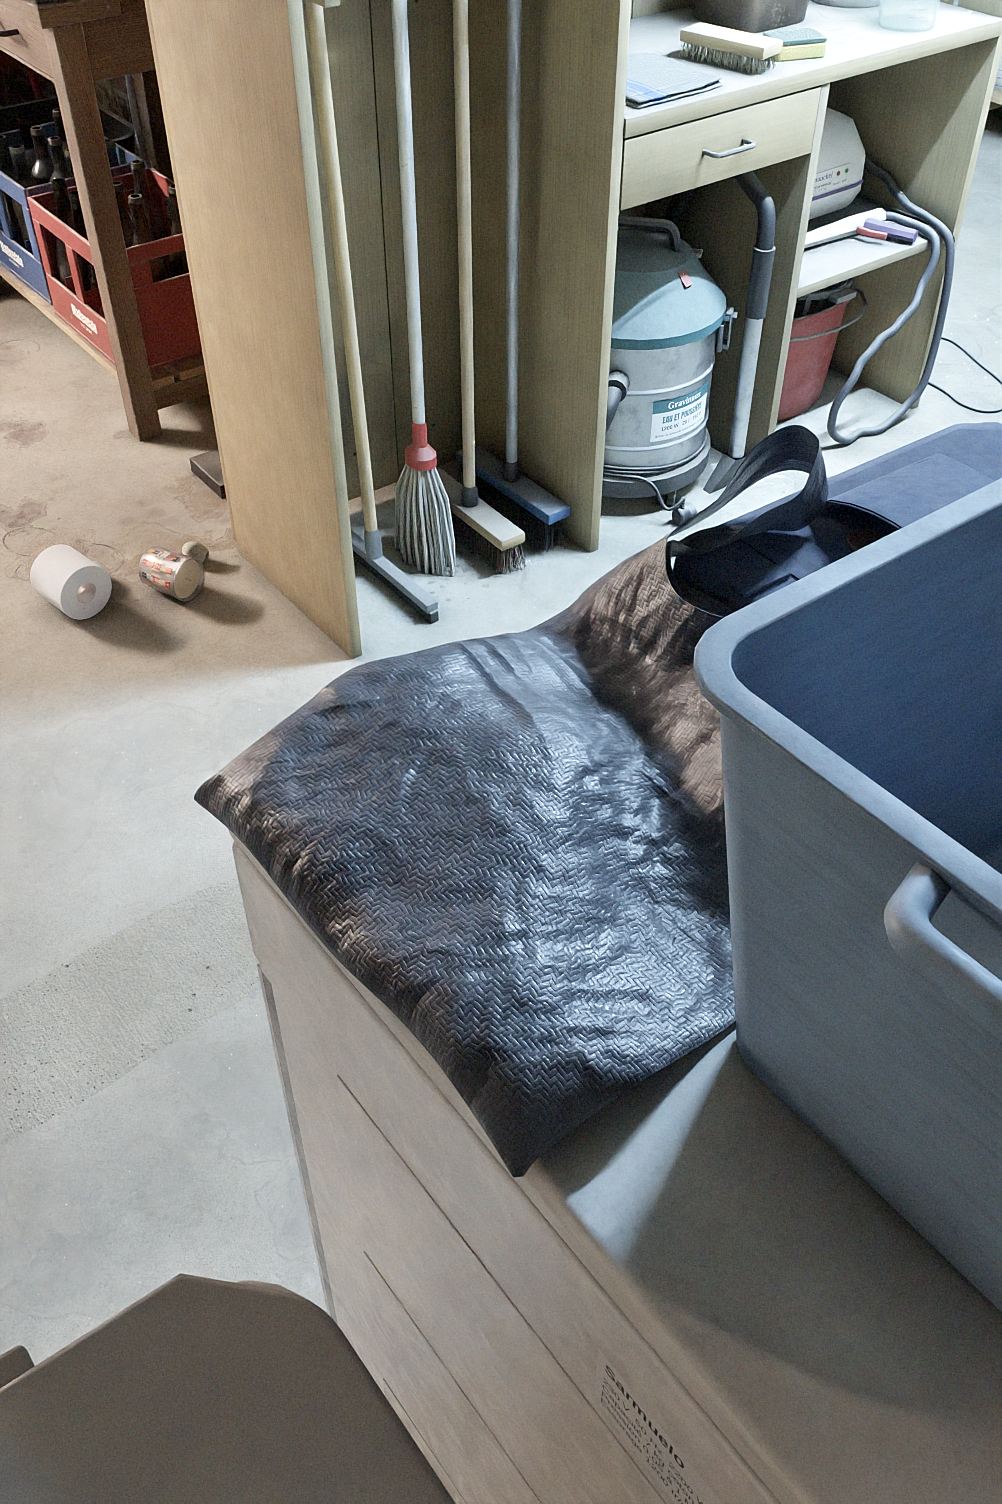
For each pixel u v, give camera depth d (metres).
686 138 2.144
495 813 0.612
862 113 2.780
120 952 1.868
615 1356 0.530
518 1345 0.636
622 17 1.943
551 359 2.424
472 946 0.562
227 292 2.129
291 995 0.720
